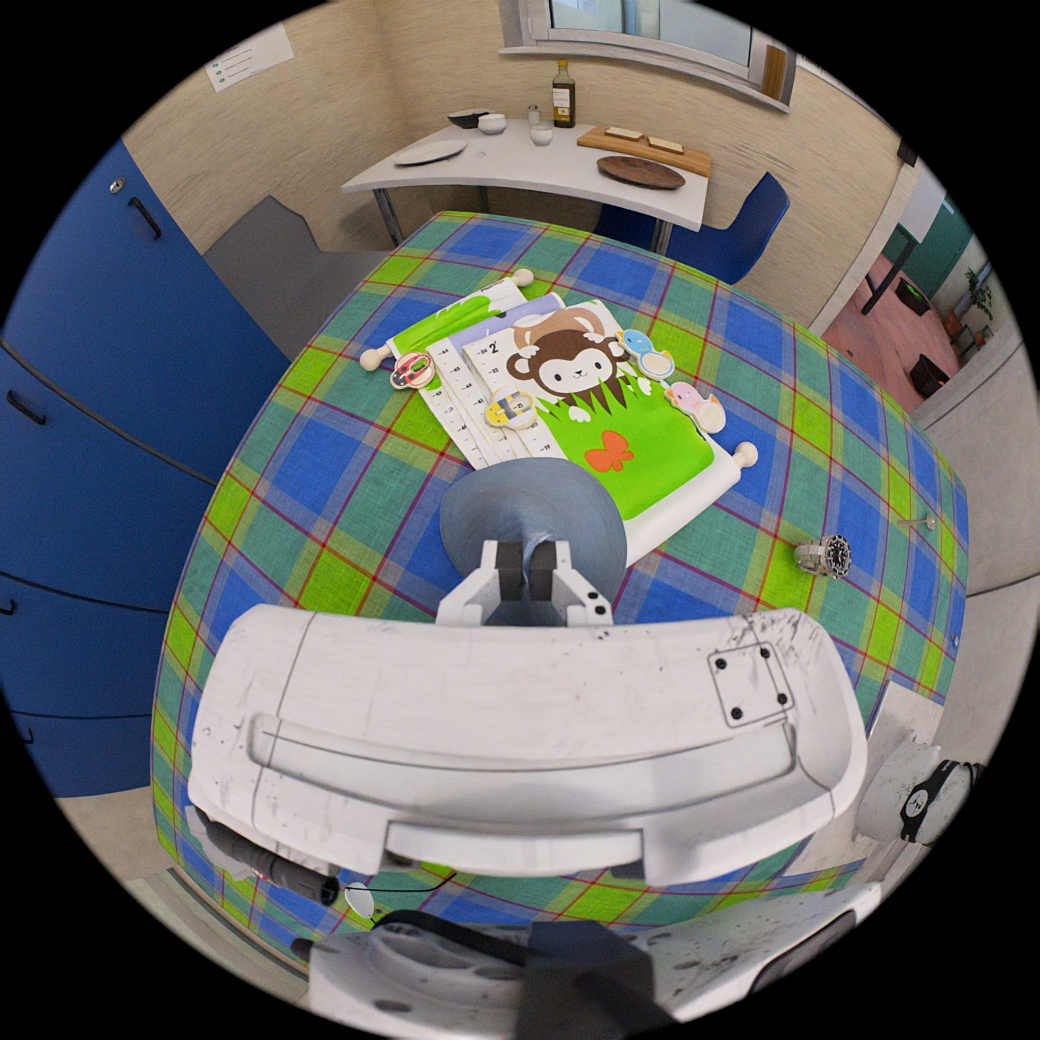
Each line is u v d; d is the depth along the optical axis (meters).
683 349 0.365
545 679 0.083
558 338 0.364
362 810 0.054
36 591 0.141
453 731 0.072
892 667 0.232
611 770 0.064
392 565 0.324
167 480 0.430
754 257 0.570
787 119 0.271
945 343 1.199
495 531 0.178
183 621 0.324
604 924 0.189
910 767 0.128
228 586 0.332
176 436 0.422
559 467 0.273
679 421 0.329
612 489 0.310
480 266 0.427
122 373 0.267
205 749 0.056
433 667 0.086
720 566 0.299
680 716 0.071
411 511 0.337
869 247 0.473
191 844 0.211
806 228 0.622
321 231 0.884
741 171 0.585
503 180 0.526
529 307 0.369
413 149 0.616
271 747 0.065
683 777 0.060
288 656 0.086
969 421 0.477
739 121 0.396
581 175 0.512
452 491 0.293
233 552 0.343
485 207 1.132
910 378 1.113
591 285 0.401
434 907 0.212
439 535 0.328
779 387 0.344
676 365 0.359
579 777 0.064
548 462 0.280
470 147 0.612
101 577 0.305
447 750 0.068
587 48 0.350
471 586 0.119
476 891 0.221
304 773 0.061
